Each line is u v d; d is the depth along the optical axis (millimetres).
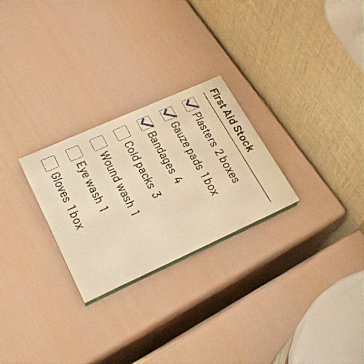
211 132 446
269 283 393
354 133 390
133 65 476
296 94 430
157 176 431
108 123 446
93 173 430
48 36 484
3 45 479
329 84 389
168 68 476
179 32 490
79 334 393
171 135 444
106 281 400
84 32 487
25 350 388
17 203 427
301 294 388
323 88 397
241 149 441
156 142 441
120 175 430
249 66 472
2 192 430
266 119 461
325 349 276
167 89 469
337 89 384
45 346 390
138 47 483
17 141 446
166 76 473
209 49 485
